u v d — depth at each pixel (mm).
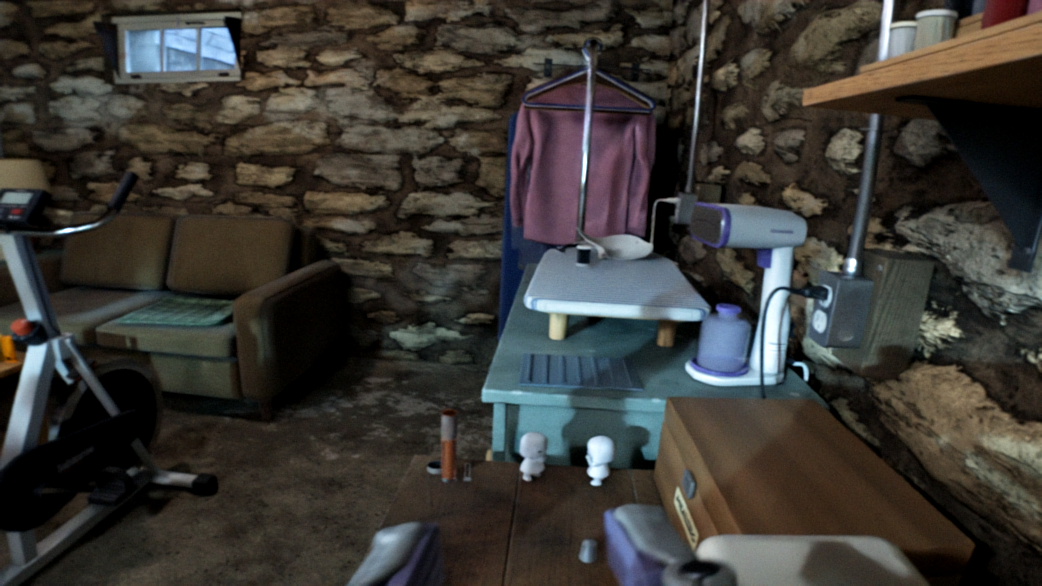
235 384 2134
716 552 226
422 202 2779
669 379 842
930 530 418
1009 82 321
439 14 2531
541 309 919
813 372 980
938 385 596
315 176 2789
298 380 2657
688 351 974
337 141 2728
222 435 2074
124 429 1503
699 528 516
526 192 2081
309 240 2687
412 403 2491
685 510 565
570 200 2073
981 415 524
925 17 403
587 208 2066
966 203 589
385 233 2840
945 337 612
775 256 805
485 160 2711
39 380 1255
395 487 1831
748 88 1413
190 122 2726
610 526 119
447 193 2765
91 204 2886
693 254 1904
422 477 695
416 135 2686
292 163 2776
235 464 1882
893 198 752
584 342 1000
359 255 2882
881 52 613
